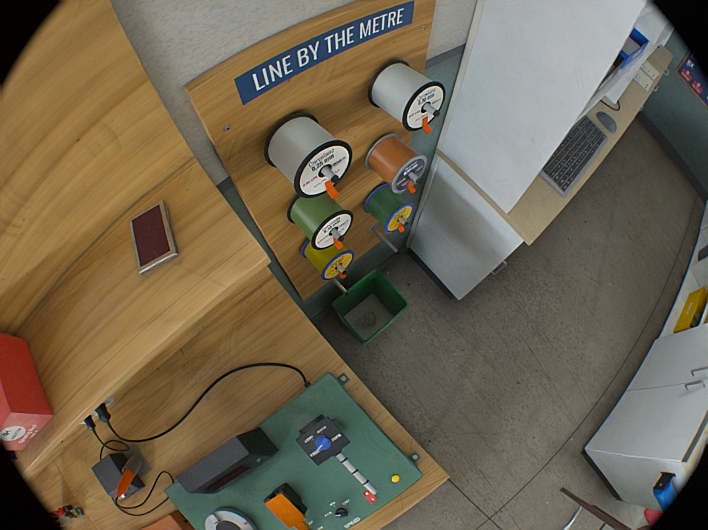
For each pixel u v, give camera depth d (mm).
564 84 532
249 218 684
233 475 573
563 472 1486
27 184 245
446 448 1574
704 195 2018
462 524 1424
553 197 998
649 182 2098
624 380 1637
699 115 1635
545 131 659
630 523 1278
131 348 348
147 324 358
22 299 328
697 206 2053
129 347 349
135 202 407
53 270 356
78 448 735
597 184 2064
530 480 1488
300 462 695
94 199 346
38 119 209
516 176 840
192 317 364
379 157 727
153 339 353
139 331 355
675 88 1722
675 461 741
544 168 1005
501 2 499
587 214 1986
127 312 362
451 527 1421
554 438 1559
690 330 1274
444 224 1360
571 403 1618
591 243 1921
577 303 1801
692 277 1727
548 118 627
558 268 1869
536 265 1875
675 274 1849
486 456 1551
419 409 1643
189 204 405
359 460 698
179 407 805
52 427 306
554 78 542
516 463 1527
